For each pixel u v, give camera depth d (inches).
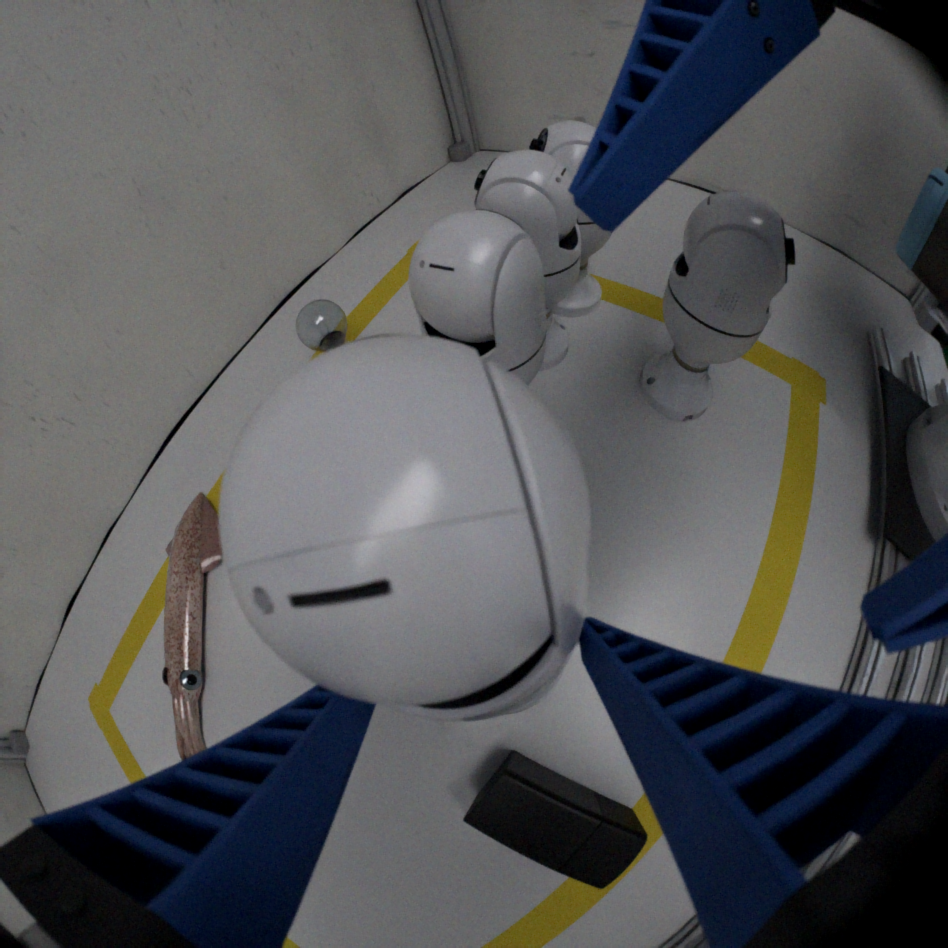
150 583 11.56
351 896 5.31
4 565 9.08
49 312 8.36
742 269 4.49
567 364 10.88
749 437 8.13
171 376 13.80
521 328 5.93
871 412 6.59
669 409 8.90
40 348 8.56
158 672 9.81
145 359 12.46
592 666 2.88
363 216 17.96
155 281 11.25
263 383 14.33
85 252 8.45
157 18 4.74
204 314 13.71
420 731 7.47
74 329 9.46
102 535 13.36
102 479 12.47
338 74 11.52
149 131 7.78
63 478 10.84
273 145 11.75
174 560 10.43
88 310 9.60
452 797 6.48
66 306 8.82
